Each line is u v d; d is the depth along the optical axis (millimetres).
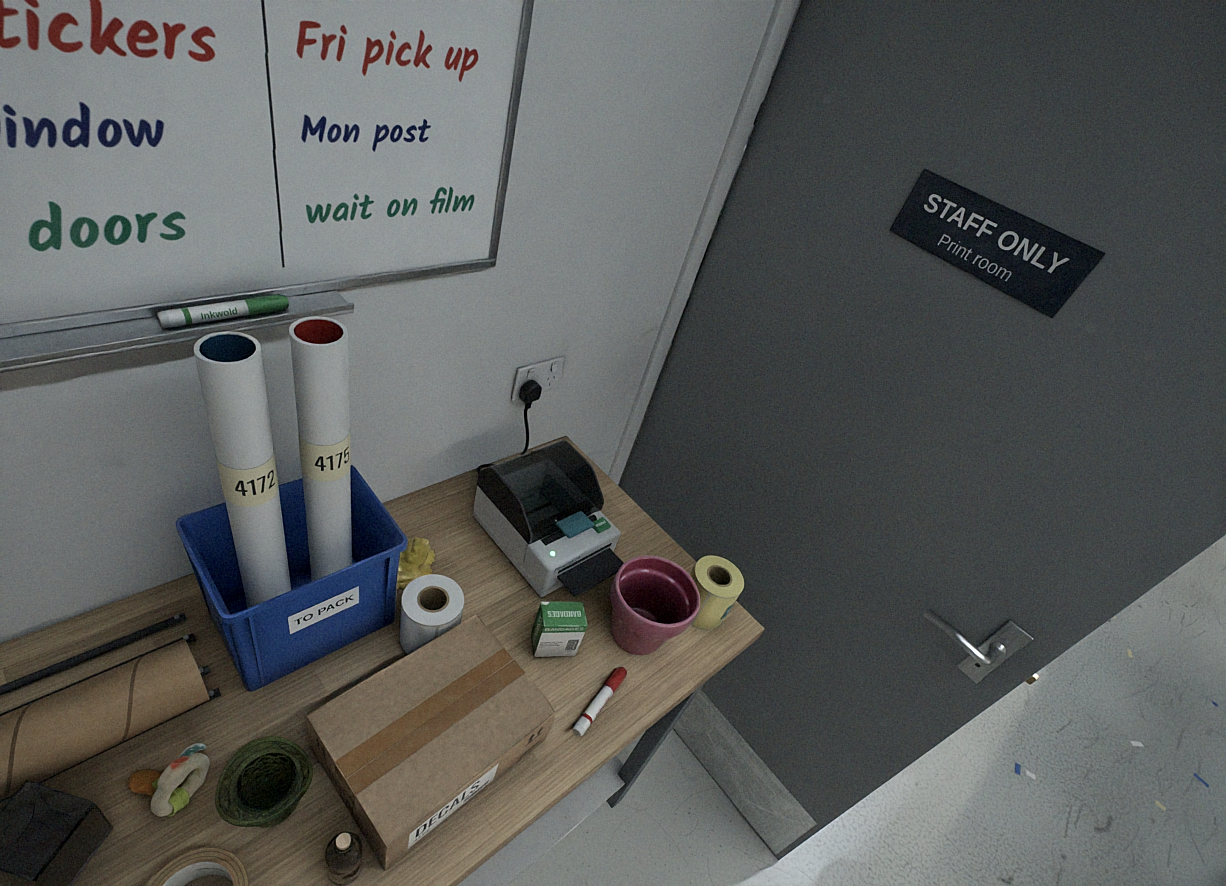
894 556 1207
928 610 1125
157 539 908
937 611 1172
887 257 1061
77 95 548
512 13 746
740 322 1325
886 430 1148
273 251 742
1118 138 804
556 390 1314
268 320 735
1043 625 1038
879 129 1014
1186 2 728
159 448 820
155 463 830
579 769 903
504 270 1011
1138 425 870
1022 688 2401
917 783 2009
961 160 941
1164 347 827
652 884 1626
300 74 646
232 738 828
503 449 1326
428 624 903
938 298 1019
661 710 1000
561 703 969
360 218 786
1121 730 2363
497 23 742
